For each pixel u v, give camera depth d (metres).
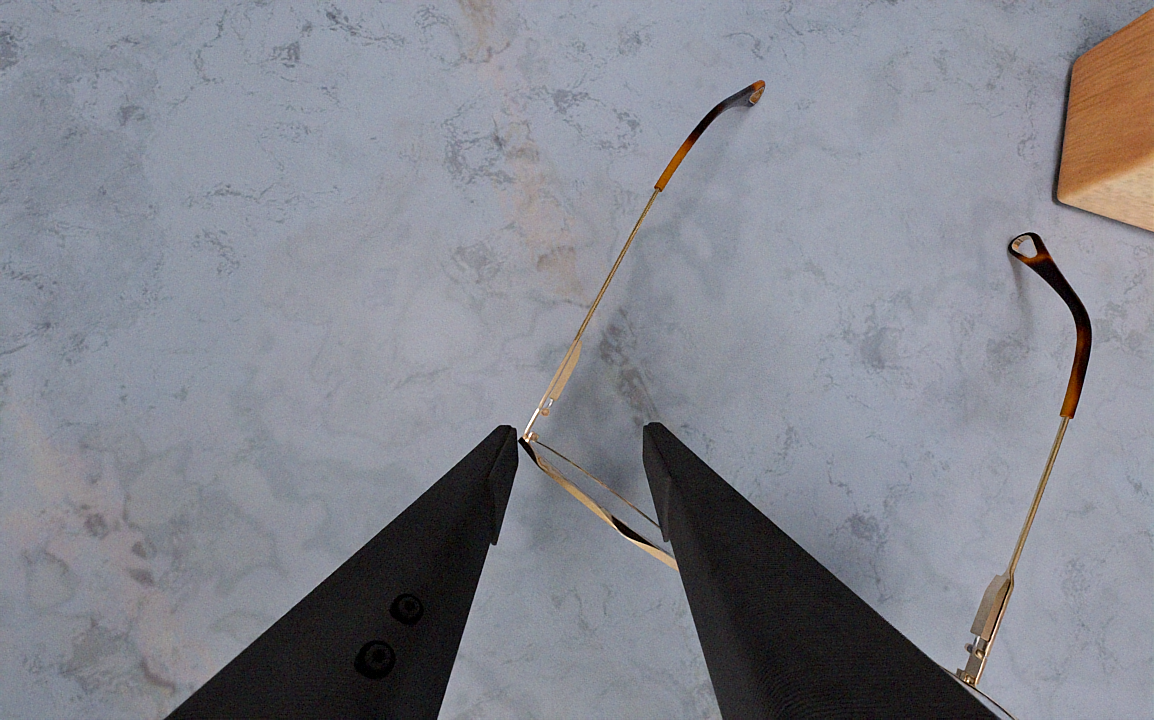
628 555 0.134
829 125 0.158
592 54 0.155
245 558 0.127
